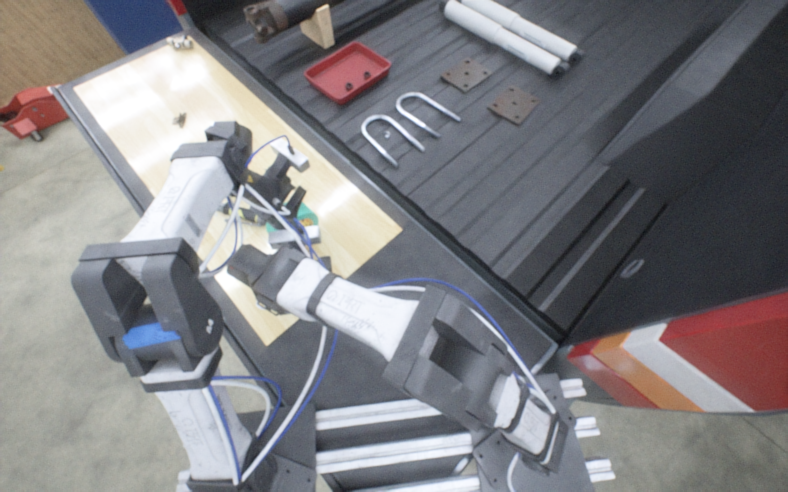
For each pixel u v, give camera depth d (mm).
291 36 1159
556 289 737
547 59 1030
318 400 627
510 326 693
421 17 1223
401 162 896
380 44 1136
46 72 2219
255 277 425
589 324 652
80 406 1414
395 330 286
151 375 334
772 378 332
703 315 375
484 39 1152
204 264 368
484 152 914
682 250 556
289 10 975
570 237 792
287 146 566
